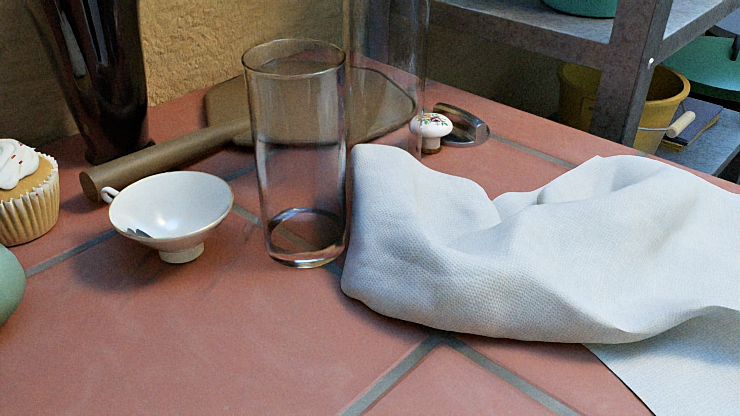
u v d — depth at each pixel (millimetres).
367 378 322
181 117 569
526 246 348
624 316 339
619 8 543
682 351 337
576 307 322
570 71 1057
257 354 335
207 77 626
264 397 312
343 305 367
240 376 322
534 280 325
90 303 366
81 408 305
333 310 363
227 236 421
